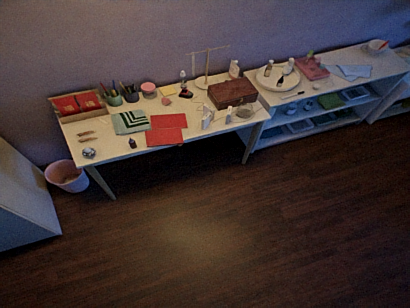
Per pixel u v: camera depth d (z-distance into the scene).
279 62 2.144
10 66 1.510
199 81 1.972
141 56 1.699
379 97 2.384
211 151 2.563
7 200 1.592
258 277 2.074
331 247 2.187
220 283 2.049
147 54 1.700
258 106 1.890
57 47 1.493
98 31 1.484
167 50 1.720
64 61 1.575
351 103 2.350
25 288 2.015
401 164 2.542
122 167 2.467
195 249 2.154
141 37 1.589
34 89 1.677
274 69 2.061
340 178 2.464
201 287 2.034
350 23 2.026
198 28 1.654
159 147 1.740
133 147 1.695
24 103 1.745
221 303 1.991
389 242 2.217
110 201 2.319
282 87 1.982
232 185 2.409
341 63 2.117
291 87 1.952
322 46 2.143
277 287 2.046
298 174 2.473
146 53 1.692
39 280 2.039
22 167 2.027
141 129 1.760
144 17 1.494
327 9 1.846
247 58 1.997
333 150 2.596
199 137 1.785
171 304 1.982
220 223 2.252
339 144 2.628
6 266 2.079
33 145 2.110
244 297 2.012
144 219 2.254
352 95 2.386
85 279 2.045
